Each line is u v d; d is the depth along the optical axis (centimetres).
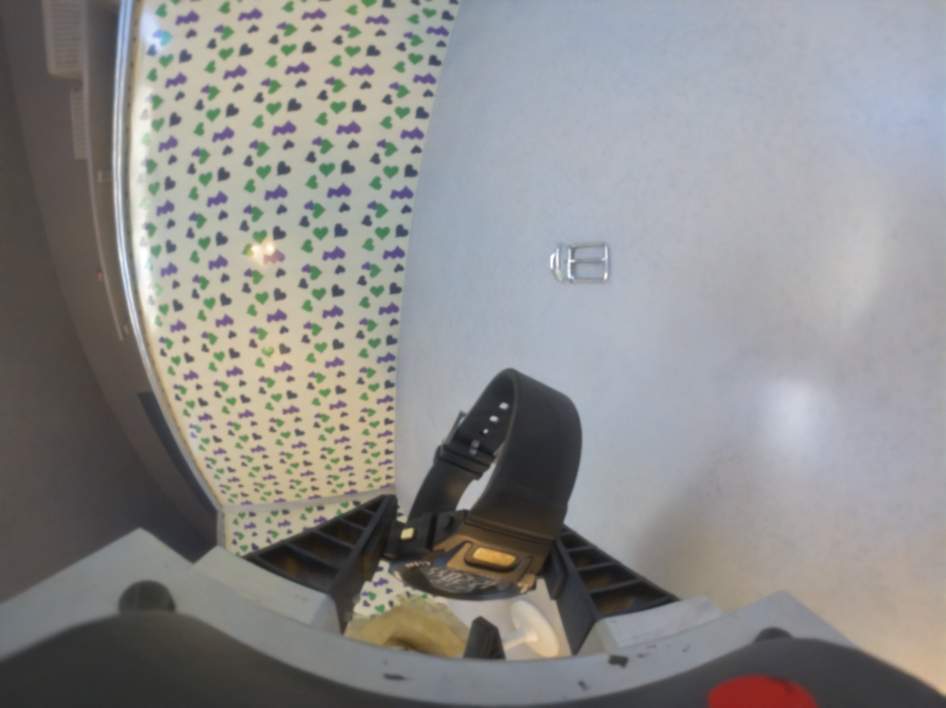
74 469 46.6
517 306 35.3
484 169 38.5
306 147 46.5
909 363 5.0
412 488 83.5
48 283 39.7
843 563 6.4
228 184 41.7
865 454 6.9
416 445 74.1
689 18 10.5
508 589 6.8
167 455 116.2
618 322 23.7
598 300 25.3
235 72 29.4
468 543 5.8
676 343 19.3
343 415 82.0
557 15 21.2
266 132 40.5
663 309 20.0
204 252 45.3
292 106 40.2
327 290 64.1
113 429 82.6
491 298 39.8
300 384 71.3
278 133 42.0
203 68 25.0
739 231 14.0
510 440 6.3
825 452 9.3
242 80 31.3
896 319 5.6
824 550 7.8
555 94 25.2
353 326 71.3
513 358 36.7
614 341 24.2
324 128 46.1
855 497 7.0
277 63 33.0
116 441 83.2
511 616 41.2
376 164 55.3
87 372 66.2
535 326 32.9
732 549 14.0
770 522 11.9
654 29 13.4
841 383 8.8
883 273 6.0
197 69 24.3
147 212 33.1
